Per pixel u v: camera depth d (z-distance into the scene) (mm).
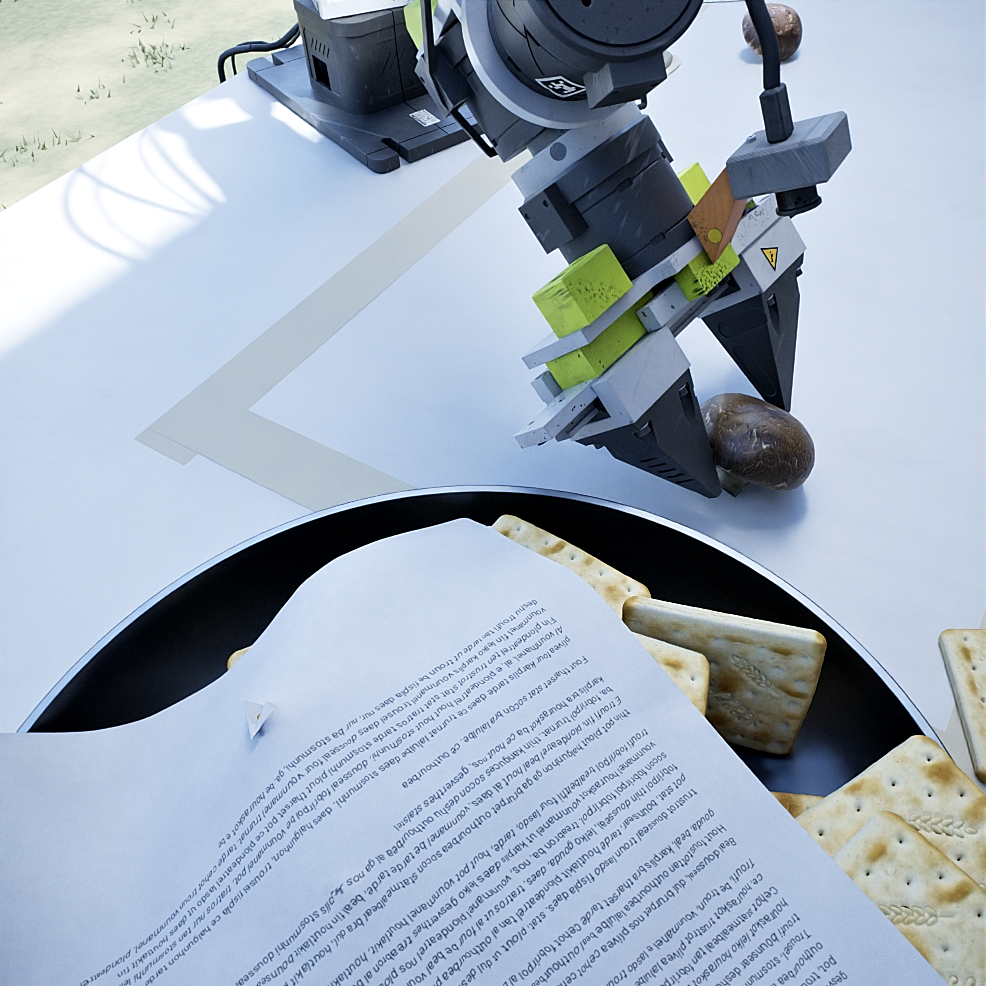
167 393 486
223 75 774
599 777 262
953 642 359
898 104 663
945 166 605
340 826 253
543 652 282
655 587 365
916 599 380
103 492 440
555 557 340
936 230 556
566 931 242
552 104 316
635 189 353
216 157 653
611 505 356
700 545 344
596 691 277
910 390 464
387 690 278
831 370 476
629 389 345
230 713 298
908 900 246
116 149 667
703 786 266
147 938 258
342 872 246
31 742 298
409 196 607
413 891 245
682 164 620
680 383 364
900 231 557
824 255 544
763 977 241
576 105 317
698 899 249
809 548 400
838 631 314
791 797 302
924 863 250
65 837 280
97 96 2418
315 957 238
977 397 459
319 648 296
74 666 318
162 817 288
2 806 277
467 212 591
